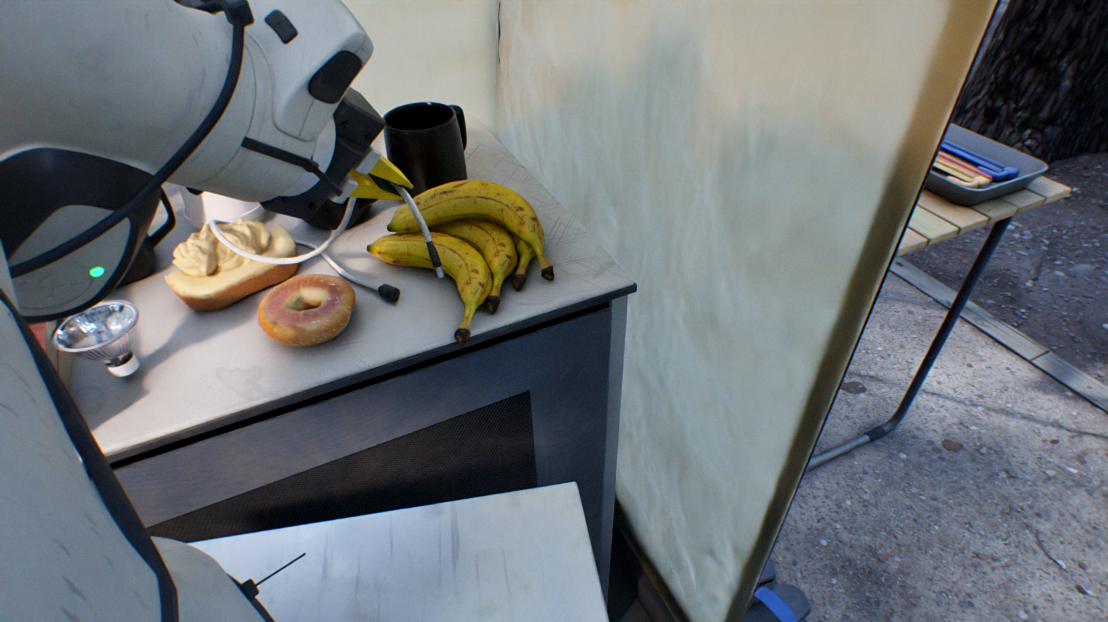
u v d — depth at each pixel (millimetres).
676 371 808
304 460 569
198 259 581
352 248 676
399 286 621
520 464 719
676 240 706
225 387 522
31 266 254
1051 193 1067
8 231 247
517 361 612
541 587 419
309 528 458
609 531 936
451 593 418
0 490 76
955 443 1533
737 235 594
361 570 432
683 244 694
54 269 273
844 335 510
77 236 262
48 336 524
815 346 546
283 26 318
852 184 456
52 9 219
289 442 548
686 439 843
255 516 585
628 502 1152
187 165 301
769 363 613
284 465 563
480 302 578
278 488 576
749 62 509
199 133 279
